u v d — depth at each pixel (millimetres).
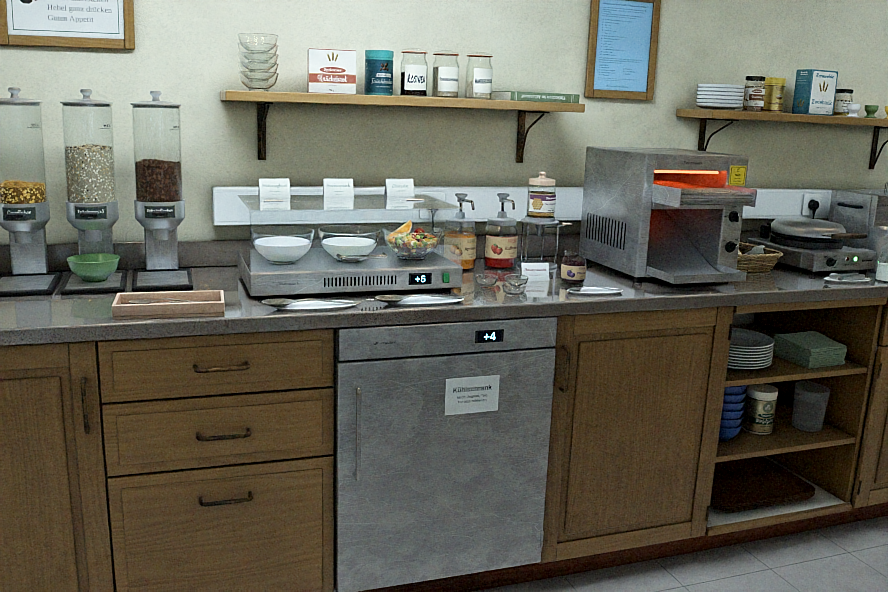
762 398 2690
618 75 2765
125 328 1816
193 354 1899
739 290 2384
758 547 2692
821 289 2452
